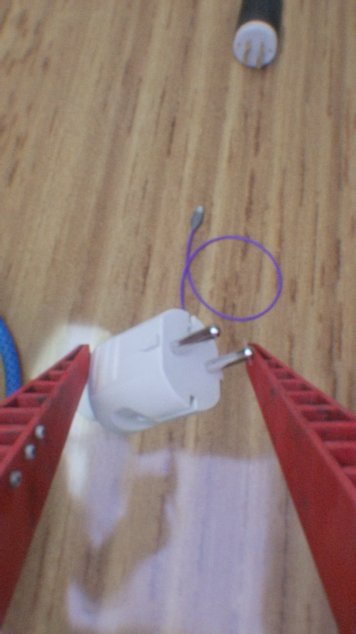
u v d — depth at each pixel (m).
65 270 0.524
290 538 0.454
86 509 0.448
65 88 0.604
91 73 0.615
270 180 0.583
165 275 0.532
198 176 0.577
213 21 0.660
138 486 0.458
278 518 0.459
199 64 0.633
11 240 0.531
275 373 0.138
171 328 0.154
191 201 0.565
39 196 0.551
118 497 0.454
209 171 0.580
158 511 0.453
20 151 0.569
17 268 0.521
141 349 0.149
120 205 0.556
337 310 0.534
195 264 0.539
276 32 0.597
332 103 0.629
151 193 0.564
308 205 0.576
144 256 0.537
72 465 0.460
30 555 0.433
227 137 0.599
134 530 0.446
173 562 0.440
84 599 0.425
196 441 0.476
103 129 0.588
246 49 0.595
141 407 0.152
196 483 0.463
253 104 0.619
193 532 0.449
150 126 0.595
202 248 0.546
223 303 0.526
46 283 0.518
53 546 0.436
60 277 0.521
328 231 0.566
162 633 0.421
